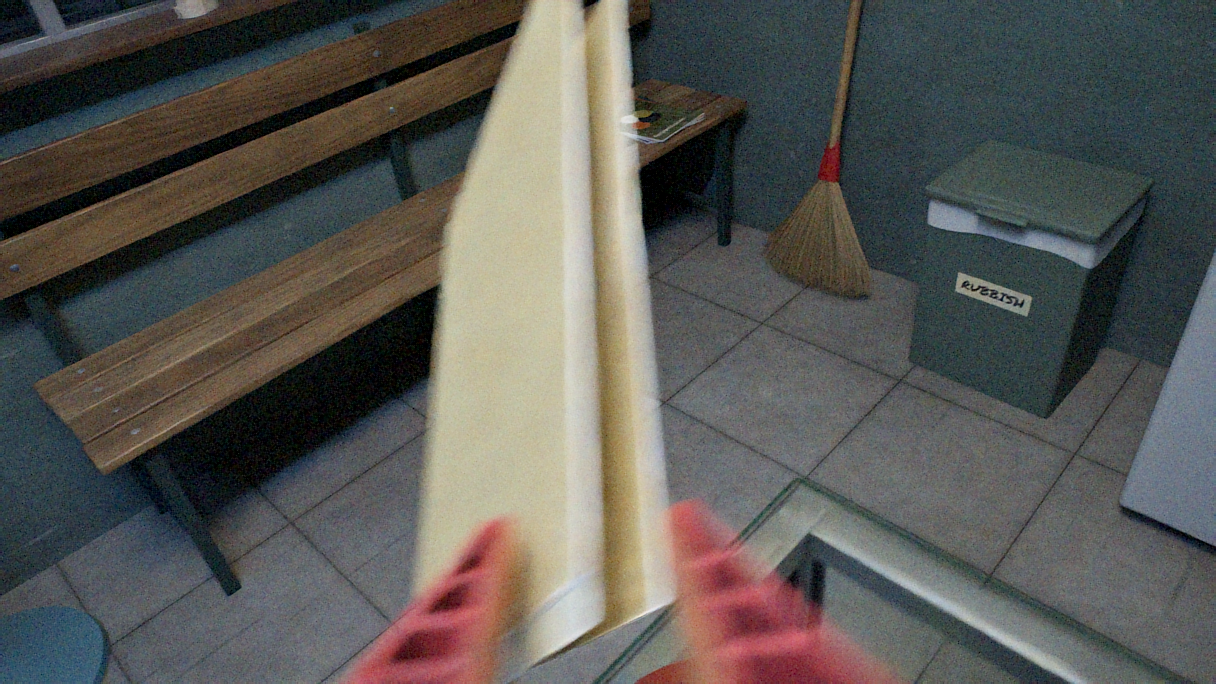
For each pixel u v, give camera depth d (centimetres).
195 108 162.0
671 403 202.1
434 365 224.4
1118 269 177.5
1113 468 171.8
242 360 158.9
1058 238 161.9
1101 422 182.3
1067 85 178.4
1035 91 183.6
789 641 9.8
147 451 145.8
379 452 199.3
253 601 168.2
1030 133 188.9
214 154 175.0
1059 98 180.8
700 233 264.7
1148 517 161.3
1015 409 188.2
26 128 149.6
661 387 207.3
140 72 159.5
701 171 267.6
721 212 249.9
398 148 200.3
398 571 170.3
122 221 159.9
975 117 196.0
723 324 225.2
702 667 9.8
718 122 227.5
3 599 175.5
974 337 187.4
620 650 150.7
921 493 172.0
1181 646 140.1
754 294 234.8
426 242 188.0
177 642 162.3
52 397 156.1
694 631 10.5
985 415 187.7
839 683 9.3
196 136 164.0
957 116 198.9
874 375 202.4
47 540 179.0
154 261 174.1
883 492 173.2
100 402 153.5
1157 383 190.0
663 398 203.9
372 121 190.5
